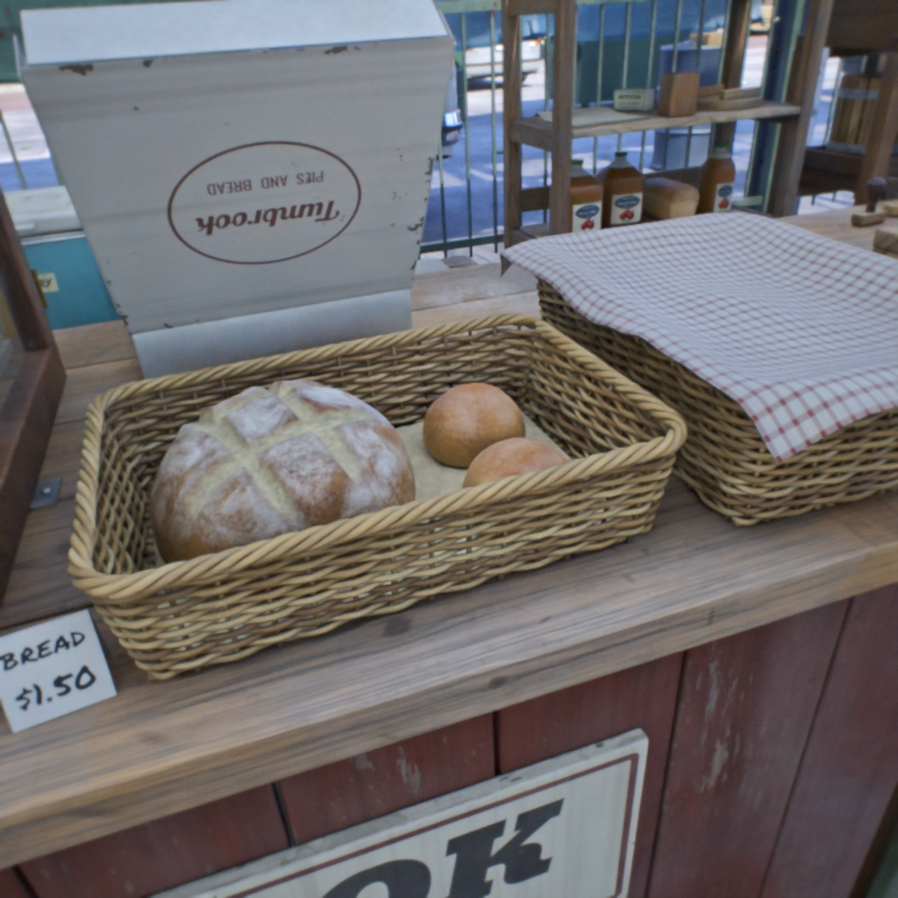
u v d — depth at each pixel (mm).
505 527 412
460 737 449
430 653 402
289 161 528
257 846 436
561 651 404
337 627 423
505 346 623
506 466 464
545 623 417
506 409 546
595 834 532
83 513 389
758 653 511
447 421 539
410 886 486
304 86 477
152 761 352
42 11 430
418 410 617
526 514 415
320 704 376
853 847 733
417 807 462
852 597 519
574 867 545
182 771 355
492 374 632
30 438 584
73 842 354
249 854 437
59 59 415
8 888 386
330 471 421
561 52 1982
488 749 463
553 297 720
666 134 3390
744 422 434
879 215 1081
